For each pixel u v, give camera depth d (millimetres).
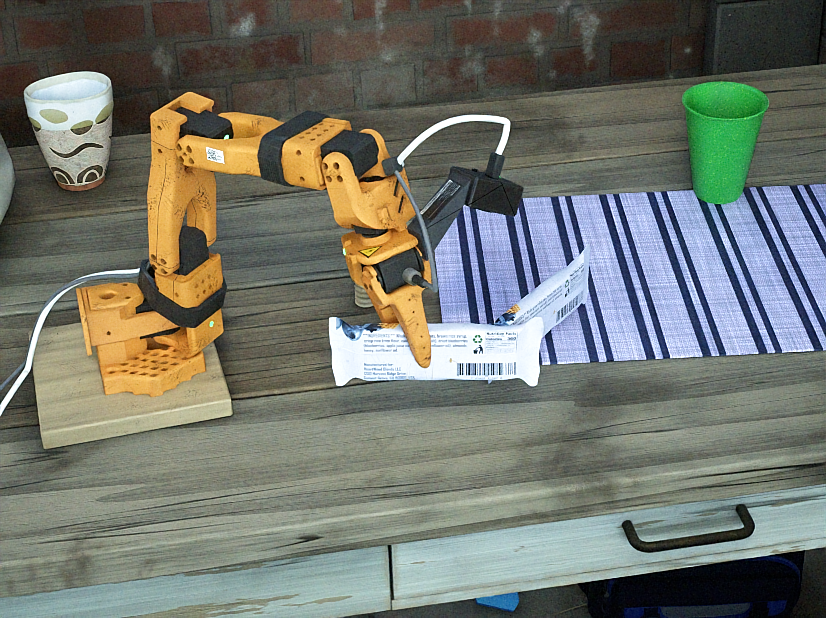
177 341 1348
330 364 1394
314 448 1295
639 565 1370
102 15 2902
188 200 1260
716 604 2436
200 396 1329
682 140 1728
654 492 1261
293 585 1314
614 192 1635
